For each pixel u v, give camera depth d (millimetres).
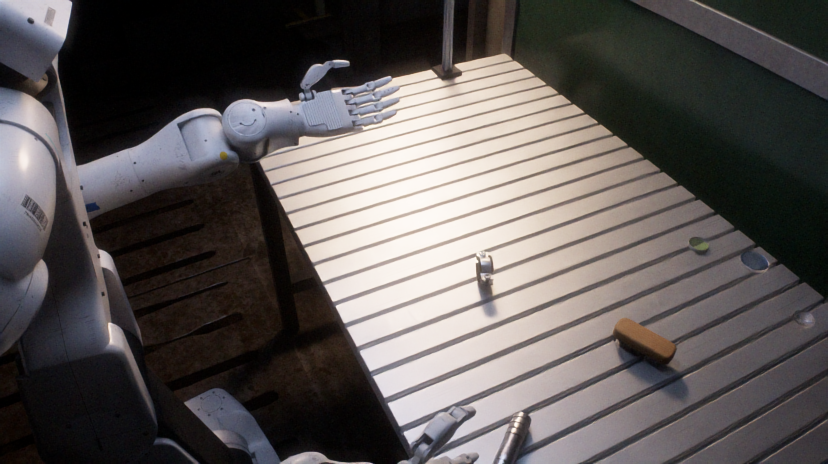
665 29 1350
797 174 1174
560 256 1129
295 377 1868
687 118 1376
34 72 543
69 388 739
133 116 3015
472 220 1205
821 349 963
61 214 627
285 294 1864
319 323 2027
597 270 1102
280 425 1745
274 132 994
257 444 1344
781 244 1255
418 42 3606
